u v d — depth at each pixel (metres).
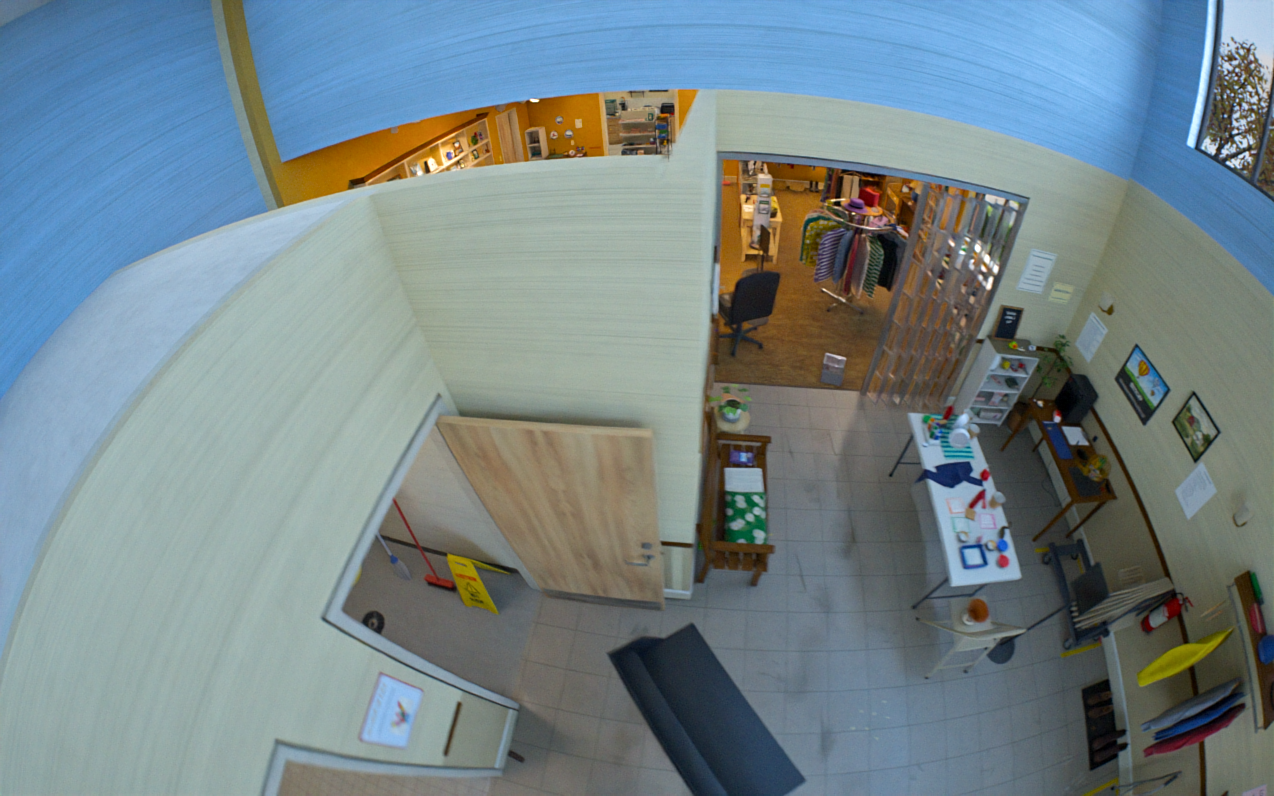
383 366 1.376
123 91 1.292
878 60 2.279
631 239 1.223
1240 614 0.755
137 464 0.490
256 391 0.847
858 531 3.345
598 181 1.114
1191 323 1.638
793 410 4.381
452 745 1.629
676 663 2.083
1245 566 0.847
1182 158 1.428
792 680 2.537
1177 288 1.764
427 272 1.387
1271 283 0.791
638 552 2.299
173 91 1.833
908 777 1.859
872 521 3.397
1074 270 2.884
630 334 1.460
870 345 5.076
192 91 2.047
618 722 2.402
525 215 1.208
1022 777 1.564
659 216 1.163
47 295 1.093
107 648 0.302
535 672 2.662
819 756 2.108
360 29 2.381
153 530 0.510
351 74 2.660
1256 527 0.833
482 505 2.235
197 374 0.661
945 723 2.080
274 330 0.896
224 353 0.739
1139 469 2.170
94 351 0.738
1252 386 1.025
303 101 2.798
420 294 1.458
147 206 1.979
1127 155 2.004
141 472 0.498
